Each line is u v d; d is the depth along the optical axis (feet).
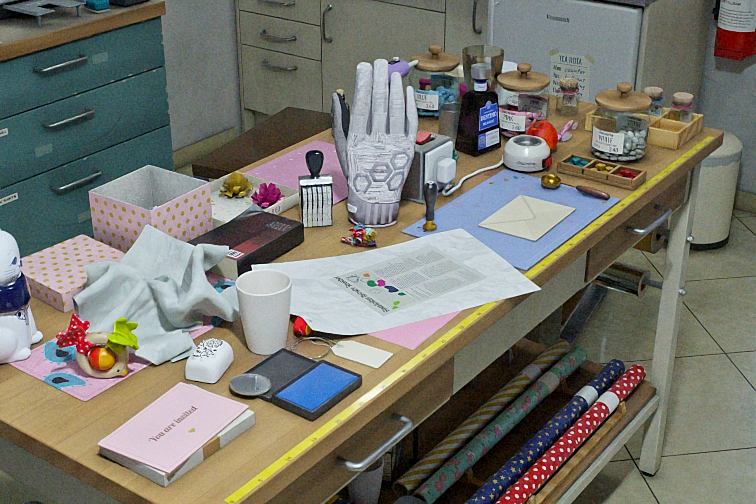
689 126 7.760
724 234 12.970
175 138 15.035
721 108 13.643
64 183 11.002
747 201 13.846
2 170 10.364
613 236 7.073
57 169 10.885
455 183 7.149
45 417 4.854
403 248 6.312
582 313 11.445
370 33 14.071
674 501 8.943
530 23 12.524
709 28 13.371
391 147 6.403
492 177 7.206
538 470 7.639
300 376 5.064
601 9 11.956
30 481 5.167
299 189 6.477
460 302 5.755
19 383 5.093
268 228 6.257
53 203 10.957
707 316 11.581
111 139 11.345
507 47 12.812
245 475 4.494
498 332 6.110
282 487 4.562
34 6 10.645
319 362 5.160
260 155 11.658
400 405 5.405
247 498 4.381
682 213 8.162
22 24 10.567
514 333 6.282
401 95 6.368
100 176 11.358
